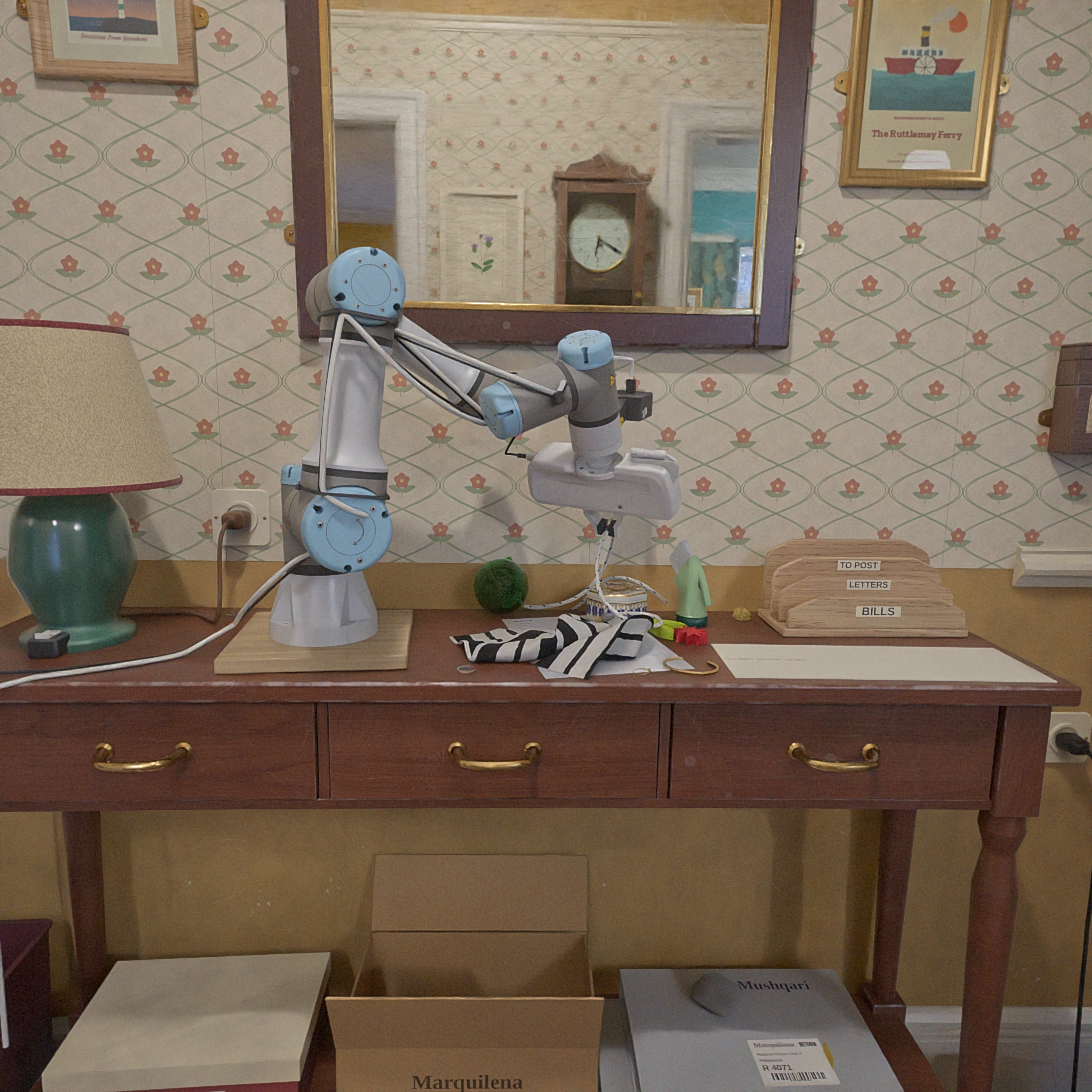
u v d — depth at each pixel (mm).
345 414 823
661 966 1320
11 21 1054
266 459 1158
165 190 1093
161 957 1286
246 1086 1034
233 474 1160
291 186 1098
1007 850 962
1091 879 1201
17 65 1063
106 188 1091
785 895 1306
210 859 1261
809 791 935
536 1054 1025
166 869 1261
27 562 934
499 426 897
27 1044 1183
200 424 1147
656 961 1318
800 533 1204
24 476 866
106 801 914
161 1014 1102
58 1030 1284
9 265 1103
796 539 1157
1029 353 1170
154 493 1161
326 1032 1204
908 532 1209
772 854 1293
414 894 1246
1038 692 902
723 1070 1084
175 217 1100
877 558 1132
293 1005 1119
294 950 1293
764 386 1165
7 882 1256
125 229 1100
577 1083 1033
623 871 1289
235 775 907
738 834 1285
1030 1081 1358
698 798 932
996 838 961
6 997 1125
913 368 1168
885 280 1146
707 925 1310
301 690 873
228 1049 1045
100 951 1218
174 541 1174
